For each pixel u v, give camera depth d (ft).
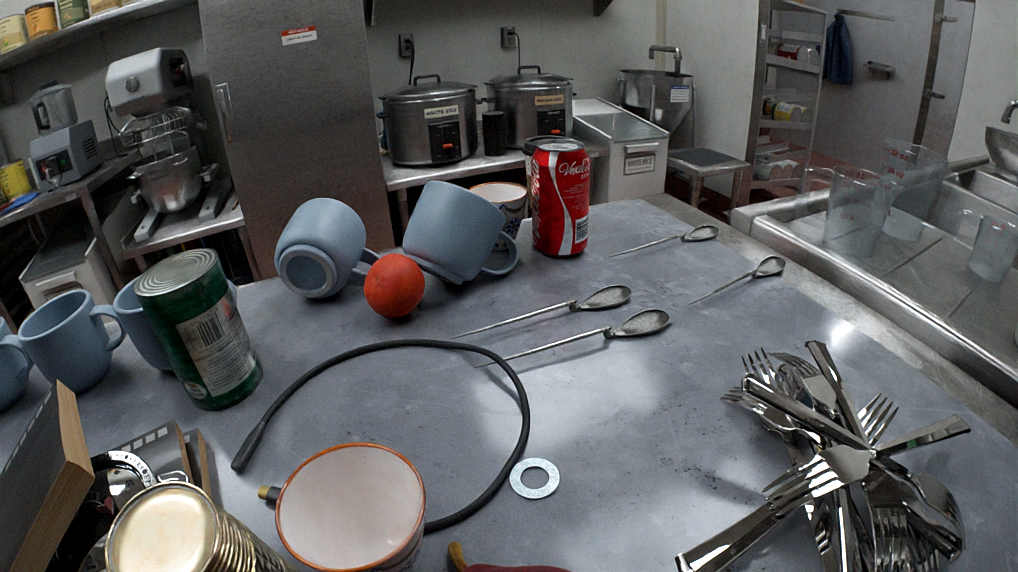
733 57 7.441
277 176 4.930
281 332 1.304
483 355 1.181
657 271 1.502
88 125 4.618
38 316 1.003
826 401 0.769
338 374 1.135
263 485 0.825
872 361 1.008
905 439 0.634
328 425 0.980
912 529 0.545
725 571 0.621
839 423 0.725
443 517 0.775
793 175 9.240
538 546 0.714
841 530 0.539
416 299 1.279
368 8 6.603
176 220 5.636
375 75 7.257
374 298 1.262
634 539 0.706
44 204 3.896
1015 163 2.738
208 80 6.115
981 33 3.139
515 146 6.783
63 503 0.402
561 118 6.487
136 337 1.010
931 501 0.533
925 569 0.493
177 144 5.675
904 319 1.138
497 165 6.298
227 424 0.973
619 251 1.639
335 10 4.276
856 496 0.682
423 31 7.176
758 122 7.715
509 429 0.960
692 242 1.680
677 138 9.719
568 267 1.555
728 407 0.952
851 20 11.194
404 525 0.701
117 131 5.382
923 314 1.073
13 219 3.735
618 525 0.735
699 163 7.414
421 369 1.144
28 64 4.438
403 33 7.066
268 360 1.188
